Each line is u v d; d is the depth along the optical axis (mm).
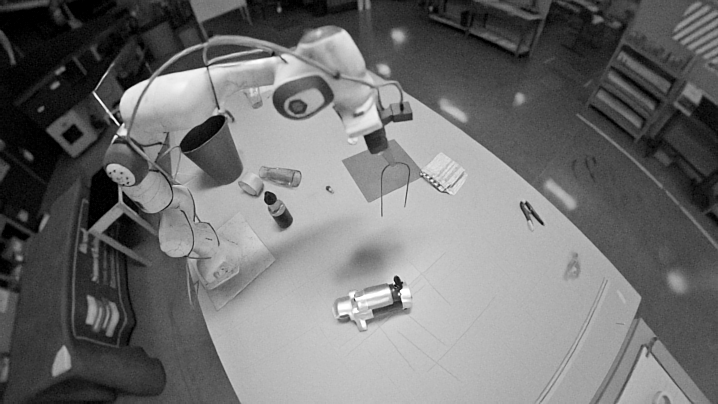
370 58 3686
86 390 847
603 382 558
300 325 780
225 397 1250
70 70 2126
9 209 1560
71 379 756
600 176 2144
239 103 1591
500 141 2478
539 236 908
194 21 8200
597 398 518
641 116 2457
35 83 1772
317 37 325
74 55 2110
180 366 1345
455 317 768
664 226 1688
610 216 1855
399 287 742
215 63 4313
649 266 1492
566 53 4136
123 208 1373
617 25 4101
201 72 359
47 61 1796
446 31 4430
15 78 1505
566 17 6545
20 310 766
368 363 702
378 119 409
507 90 3074
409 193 1069
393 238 954
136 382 1053
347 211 1035
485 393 609
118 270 1629
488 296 797
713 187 1668
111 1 6287
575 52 4038
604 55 4442
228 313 801
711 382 723
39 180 2546
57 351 696
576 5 6175
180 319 1562
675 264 1428
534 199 1013
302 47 334
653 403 411
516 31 3653
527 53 3691
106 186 1426
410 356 707
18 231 1722
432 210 1015
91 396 861
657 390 436
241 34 5322
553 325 700
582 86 3278
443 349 710
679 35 1406
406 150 1216
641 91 2209
